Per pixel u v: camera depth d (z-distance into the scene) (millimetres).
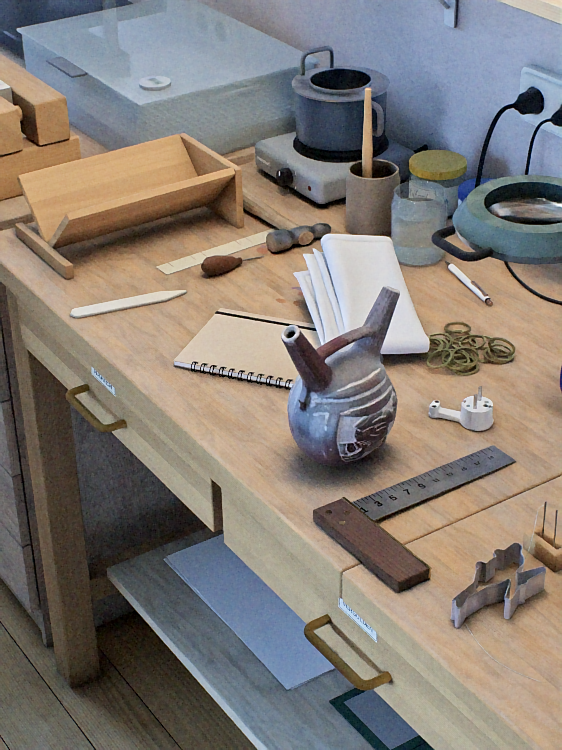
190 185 2117
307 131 2270
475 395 1707
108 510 2631
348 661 1608
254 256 2122
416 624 1438
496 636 1420
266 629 2370
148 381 1835
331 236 1989
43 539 2466
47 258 2111
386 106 2453
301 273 1979
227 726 2514
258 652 2324
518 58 2136
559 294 2005
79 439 2525
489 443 1702
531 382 1813
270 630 2368
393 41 2381
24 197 2315
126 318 1974
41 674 2633
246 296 2020
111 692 2590
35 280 2074
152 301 2004
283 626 2375
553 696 1349
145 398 1816
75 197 2168
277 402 1787
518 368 1842
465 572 1504
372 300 1896
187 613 2413
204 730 2507
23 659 2668
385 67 2422
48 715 2546
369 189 2118
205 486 1797
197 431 1737
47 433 2327
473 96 2250
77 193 2171
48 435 2330
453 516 1585
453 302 1992
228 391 1811
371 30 2424
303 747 2154
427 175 2177
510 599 1427
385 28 2389
